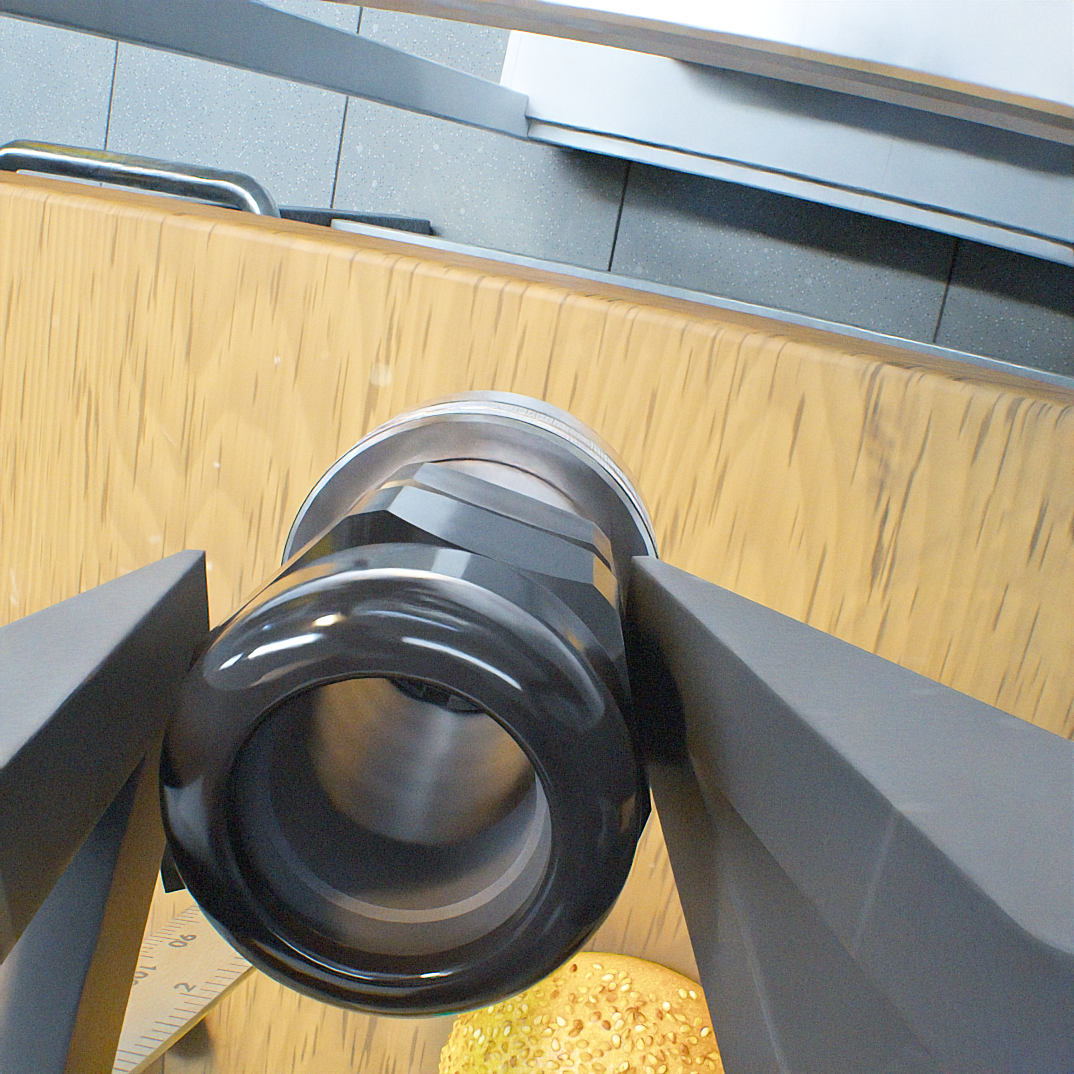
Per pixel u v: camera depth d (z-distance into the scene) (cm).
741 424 20.5
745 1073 7.3
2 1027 6.5
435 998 7.2
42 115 130.6
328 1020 26.8
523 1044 21.5
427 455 11.0
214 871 7.1
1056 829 5.3
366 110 116.1
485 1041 22.1
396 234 96.0
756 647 7.6
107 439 25.6
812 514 20.4
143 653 7.7
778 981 7.2
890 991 5.5
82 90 128.0
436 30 111.8
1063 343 97.5
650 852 22.9
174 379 24.6
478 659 6.7
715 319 20.6
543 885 7.0
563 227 111.4
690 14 17.1
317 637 6.7
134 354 24.9
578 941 7.2
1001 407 18.9
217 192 34.6
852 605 20.5
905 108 84.6
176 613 8.4
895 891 5.5
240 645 6.9
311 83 67.6
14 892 5.6
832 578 20.5
